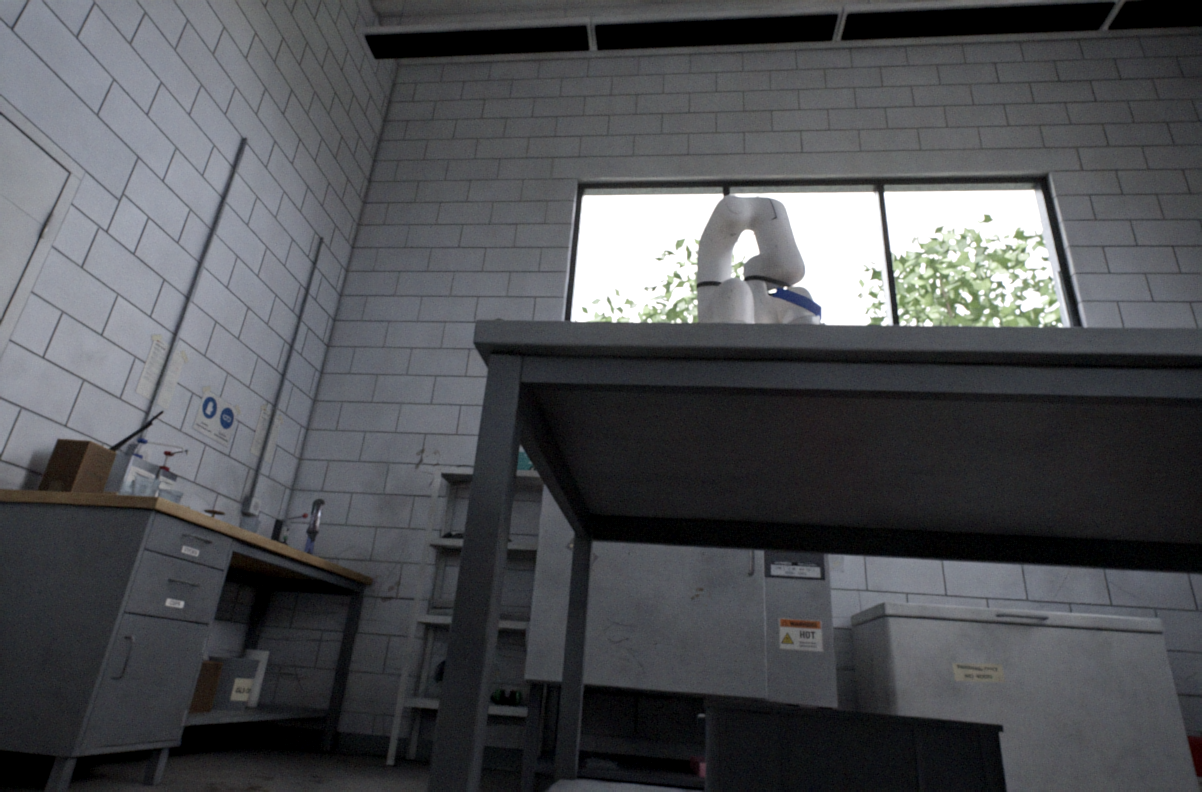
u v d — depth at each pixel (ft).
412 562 13.228
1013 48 16.636
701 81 17.323
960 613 9.803
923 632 9.773
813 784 3.938
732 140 16.464
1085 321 13.687
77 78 8.920
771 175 15.946
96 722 6.939
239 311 12.306
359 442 14.369
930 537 5.829
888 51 17.036
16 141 8.128
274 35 13.146
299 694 12.487
